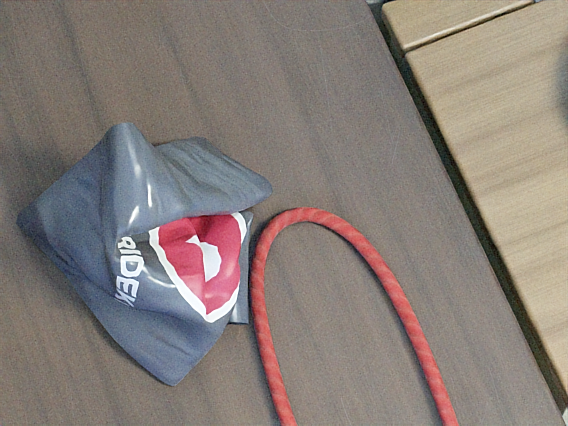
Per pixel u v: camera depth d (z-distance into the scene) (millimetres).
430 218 1151
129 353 1112
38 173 1166
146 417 1108
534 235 1420
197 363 1110
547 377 1473
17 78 1190
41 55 1195
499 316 1127
